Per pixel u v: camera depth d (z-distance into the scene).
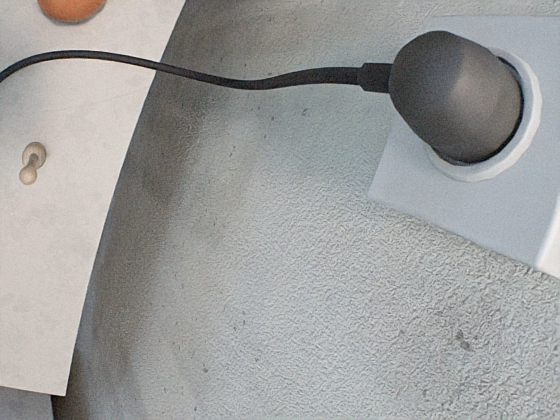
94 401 0.574
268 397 0.250
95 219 0.384
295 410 0.228
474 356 0.152
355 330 0.207
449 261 0.172
